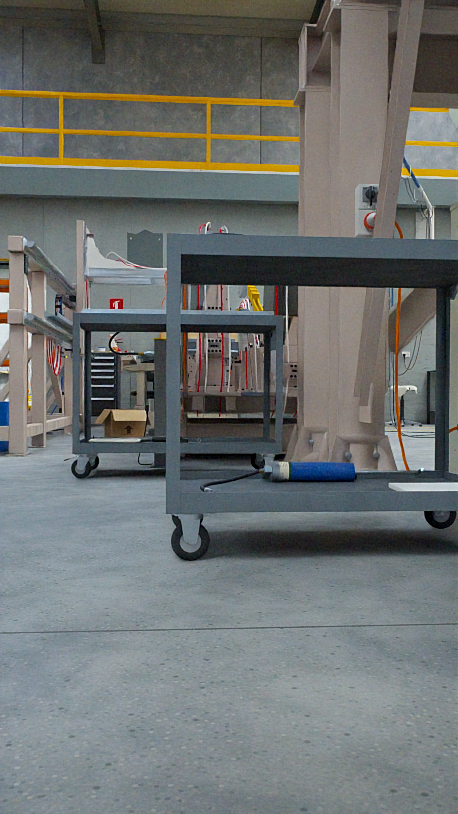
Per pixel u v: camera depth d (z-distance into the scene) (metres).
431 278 2.181
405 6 2.462
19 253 4.907
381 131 3.137
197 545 1.851
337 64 3.314
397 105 2.510
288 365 4.309
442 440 2.374
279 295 4.370
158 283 7.380
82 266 6.899
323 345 3.994
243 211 10.359
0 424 5.223
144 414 6.679
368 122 3.132
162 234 10.275
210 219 10.324
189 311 3.679
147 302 10.275
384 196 2.736
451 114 5.295
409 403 10.597
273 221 10.395
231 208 10.345
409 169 8.222
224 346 4.487
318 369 3.994
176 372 1.801
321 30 3.987
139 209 10.244
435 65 4.116
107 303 10.232
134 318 3.597
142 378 7.587
